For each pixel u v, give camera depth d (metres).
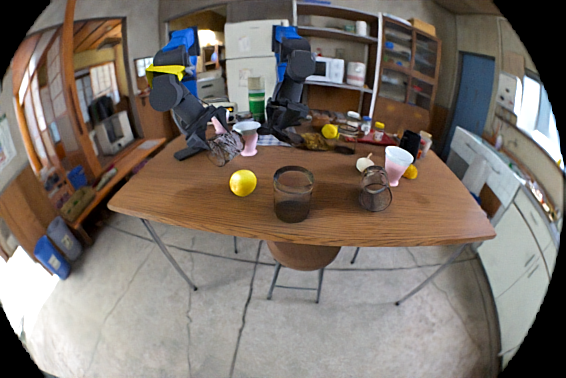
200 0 1.309
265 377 0.532
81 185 1.191
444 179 0.506
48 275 0.621
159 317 0.721
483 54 0.567
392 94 1.812
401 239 0.322
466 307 0.556
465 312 0.533
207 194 0.446
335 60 1.404
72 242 0.836
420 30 0.919
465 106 1.328
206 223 0.371
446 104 1.619
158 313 0.738
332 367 0.551
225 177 0.503
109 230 1.166
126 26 1.022
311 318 0.773
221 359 0.594
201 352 0.610
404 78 1.626
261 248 1.130
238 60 1.376
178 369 0.510
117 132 1.811
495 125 0.794
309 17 1.401
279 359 0.608
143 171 0.548
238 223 0.373
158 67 0.267
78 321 0.494
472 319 0.461
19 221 0.359
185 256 1.060
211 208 0.407
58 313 0.437
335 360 0.578
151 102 0.259
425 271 0.879
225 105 0.793
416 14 0.969
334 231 0.352
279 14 1.428
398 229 0.344
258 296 0.880
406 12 1.014
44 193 0.669
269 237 0.361
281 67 0.608
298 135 0.504
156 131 2.231
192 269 0.991
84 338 0.425
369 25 1.325
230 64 1.406
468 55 0.888
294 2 1.050
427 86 1.432
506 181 0.533
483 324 0.370
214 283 0.930
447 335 0.480
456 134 1.150
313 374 0.533
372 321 0.711
